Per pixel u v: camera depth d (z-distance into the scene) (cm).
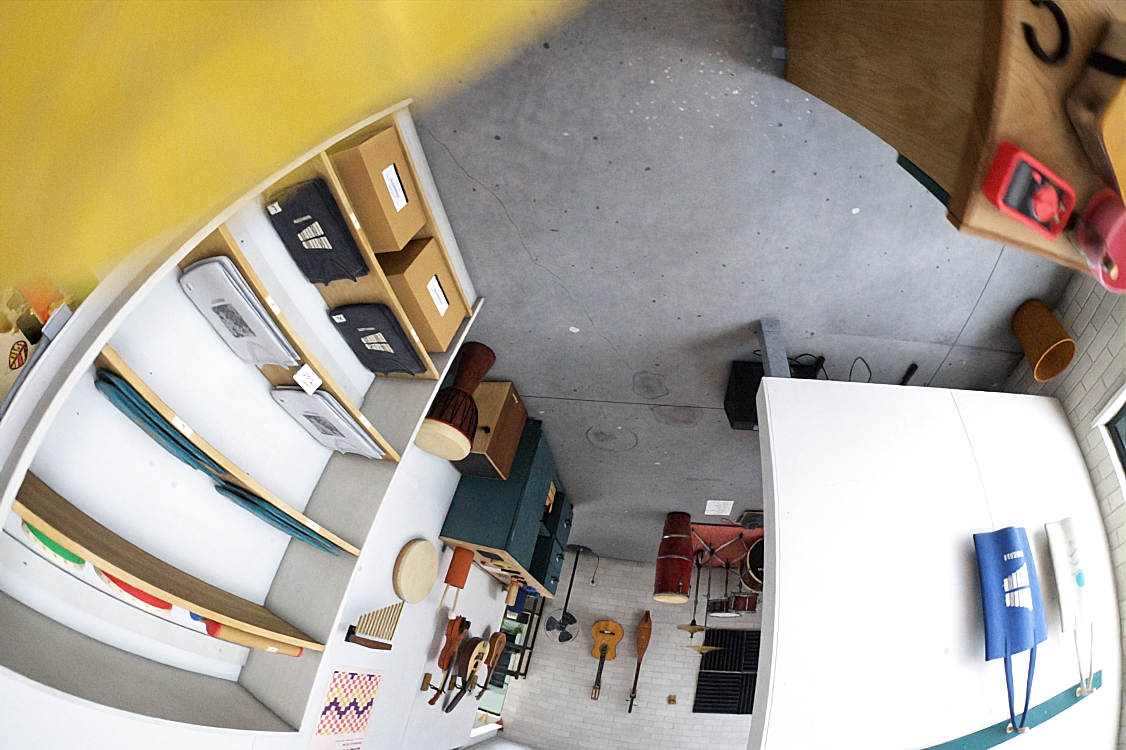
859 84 42.7
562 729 334.8
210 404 82.3
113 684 28.0
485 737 309.2
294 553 105.0
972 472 83.9
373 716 134.9
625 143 109.8
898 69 30.4
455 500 218.2
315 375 90.6
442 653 186.3
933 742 40.5
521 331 187.8
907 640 62.8
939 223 91.3
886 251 108.5
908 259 106.8
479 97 105.3
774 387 124.9
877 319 131.0
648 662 373.2
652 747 304.4
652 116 100.8
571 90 99.4
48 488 32.5
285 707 70.6
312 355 86.6
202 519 77.1
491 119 111.1
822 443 107.5
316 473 123.0
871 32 32.9
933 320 120.4
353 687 126.8
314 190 83.1
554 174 123.6
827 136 88.0
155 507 62.9
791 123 89.3
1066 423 74.8
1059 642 33.8
